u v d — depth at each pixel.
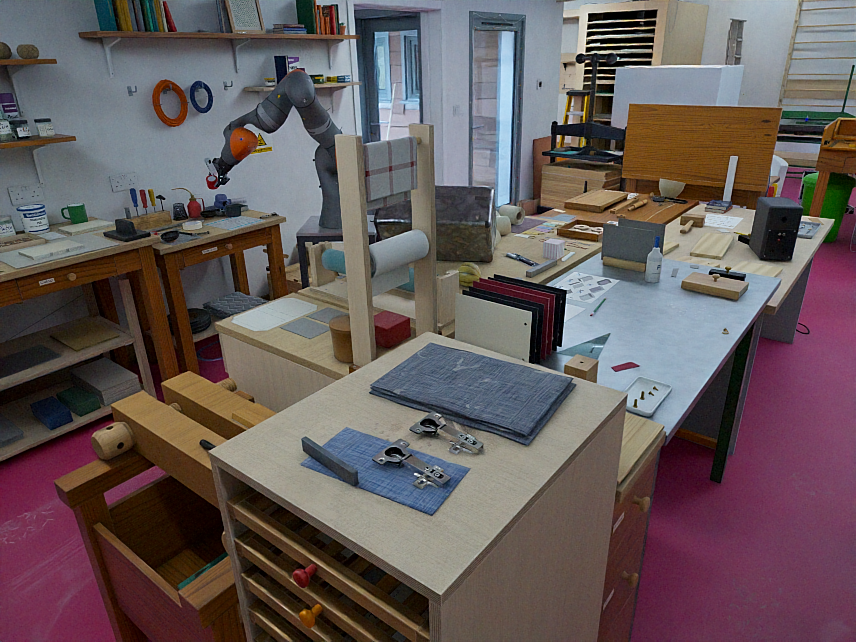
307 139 4.287
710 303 2.020
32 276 2.507
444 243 2.478
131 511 1.736
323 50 4.217
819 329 3.877
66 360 2.796
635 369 1.610
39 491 2.560
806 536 2.236
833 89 8.616
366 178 1.480
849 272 4.847
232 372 2.070
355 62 4.451
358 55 6.113
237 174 3.909
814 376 3.324
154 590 1.459
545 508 0.848
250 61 3.794
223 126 3.753
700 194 3.988
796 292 3.585
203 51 3.540
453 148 5.650
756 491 2.469
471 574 0.705
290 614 0.921
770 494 2.451
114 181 3.307
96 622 1.954
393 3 4.611
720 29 9.240
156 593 1.457
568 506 0.925
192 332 3.443
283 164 4.175
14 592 2.072
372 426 0.957
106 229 3.001
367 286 1.542
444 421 0.966
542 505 0.836
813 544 2.199
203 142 3.673
